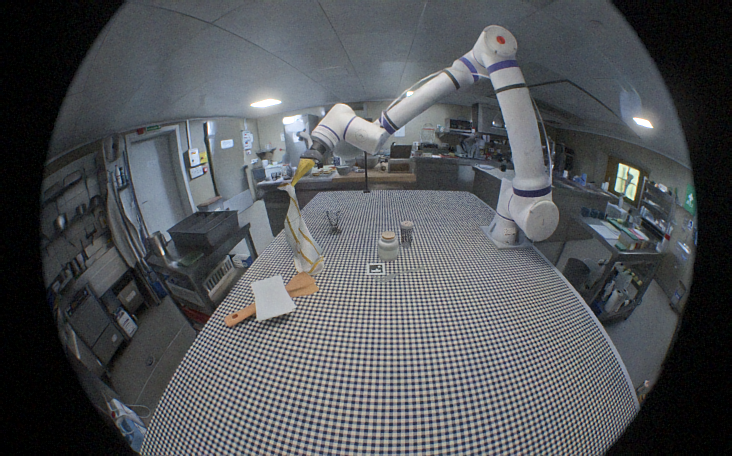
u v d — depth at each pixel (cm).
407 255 76.2
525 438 12.7
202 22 38.1
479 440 16.9
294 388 30.8
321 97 328.6
